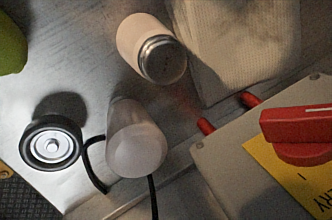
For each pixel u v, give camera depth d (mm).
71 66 301
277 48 335
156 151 245
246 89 375
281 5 310
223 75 348
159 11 302
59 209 372
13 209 1352
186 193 321
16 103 302
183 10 303
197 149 255
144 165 247
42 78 298
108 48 303
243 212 184
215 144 249
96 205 361
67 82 307
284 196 180
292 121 183
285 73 362
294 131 187
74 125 295
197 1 302
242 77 352
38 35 281
